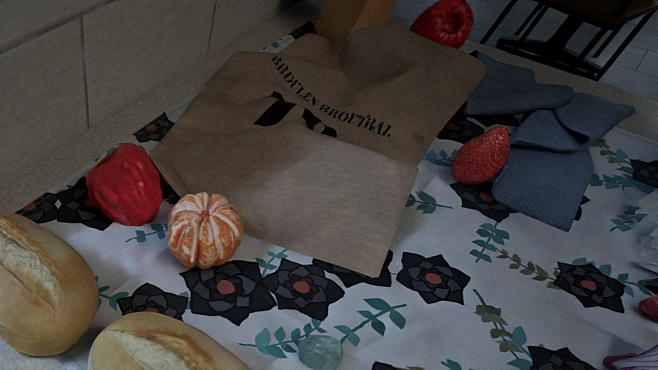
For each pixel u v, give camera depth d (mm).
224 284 311
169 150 388
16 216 270
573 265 320
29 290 245
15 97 336
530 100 403
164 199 358
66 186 367
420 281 313
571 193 355
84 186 366
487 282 312
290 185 343
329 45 461
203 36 460
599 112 409
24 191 365
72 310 249
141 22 385
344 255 315
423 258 324
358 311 299
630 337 287
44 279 243
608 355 280
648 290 308
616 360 271
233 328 292
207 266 301
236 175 367
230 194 356
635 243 331
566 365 277
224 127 396
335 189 325
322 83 415
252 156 361
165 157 380
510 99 405
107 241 334
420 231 338
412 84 389
